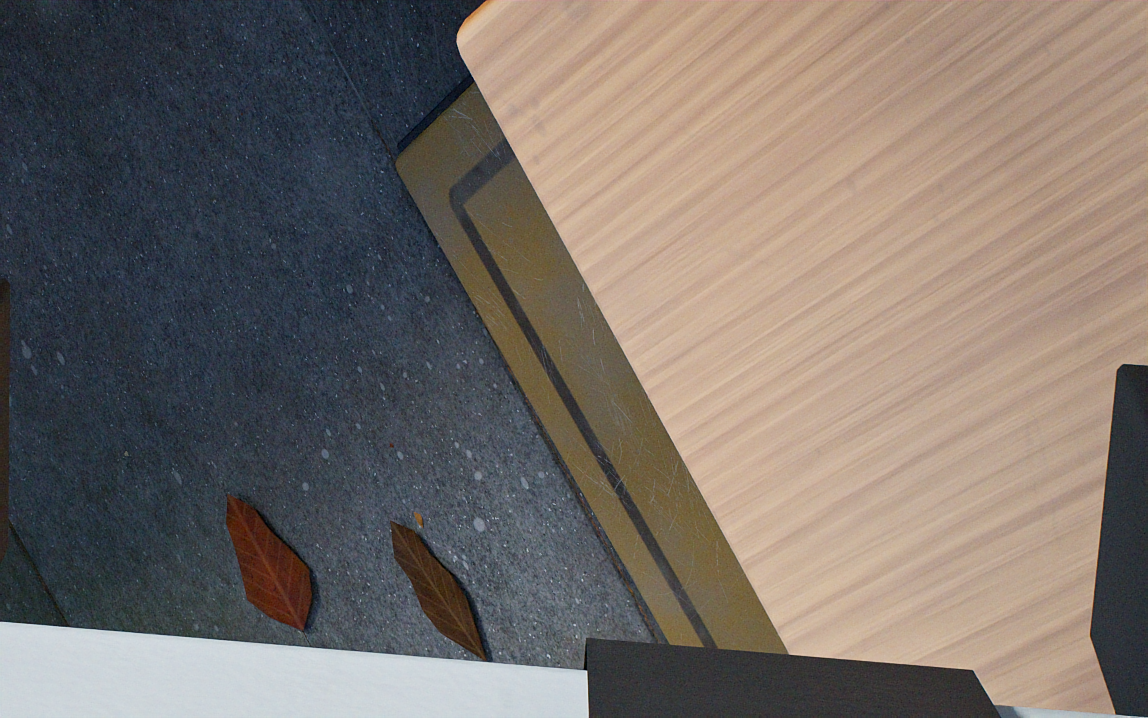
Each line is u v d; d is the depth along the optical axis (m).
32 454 2.376
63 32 2.119
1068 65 0.413
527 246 1.856
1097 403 0.434
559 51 0.478
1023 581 0.458
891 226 0.446
